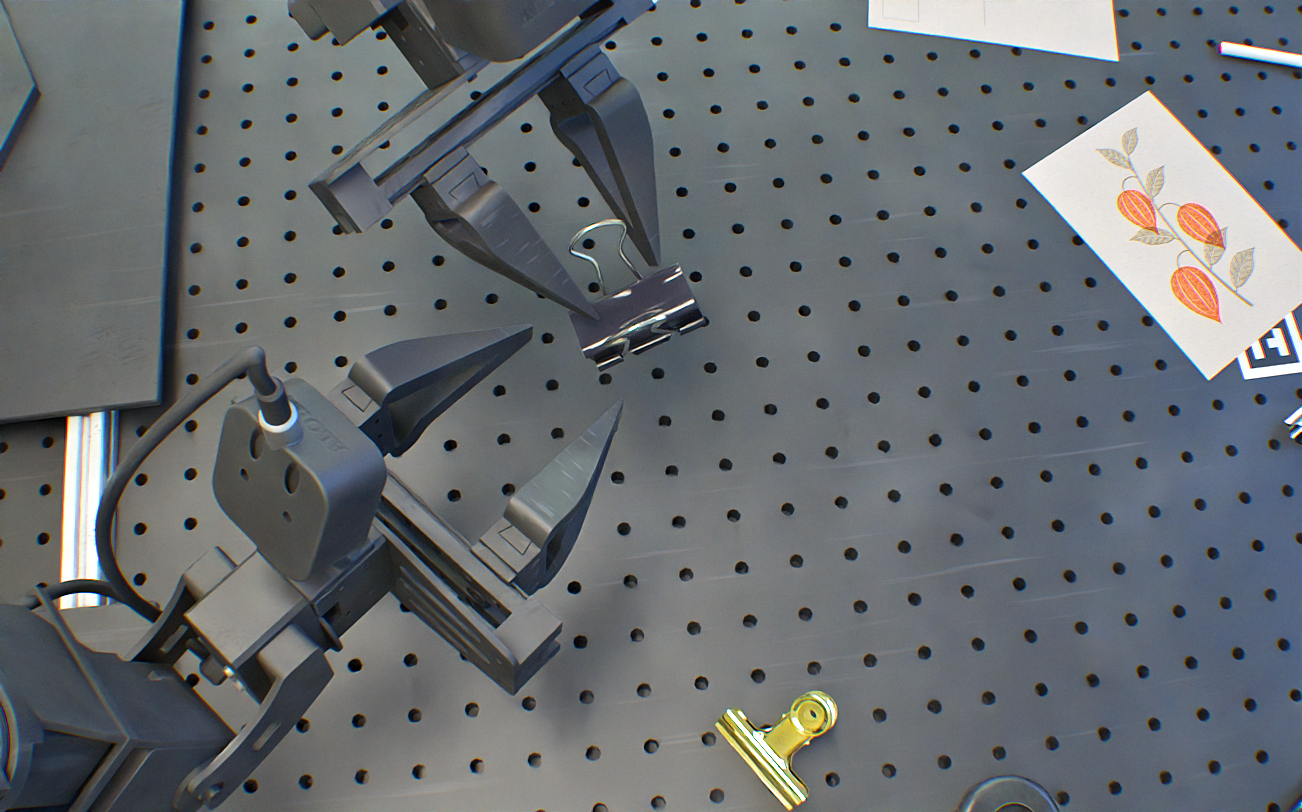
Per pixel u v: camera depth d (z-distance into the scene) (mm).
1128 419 602
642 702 541
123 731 354
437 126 656
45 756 333
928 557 567
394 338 608
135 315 583
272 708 404
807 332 611
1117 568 573
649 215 504
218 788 405
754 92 666
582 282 620
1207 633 553
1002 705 541
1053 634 553
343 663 547
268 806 521
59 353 575
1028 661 549
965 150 653
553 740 535
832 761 532
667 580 563
